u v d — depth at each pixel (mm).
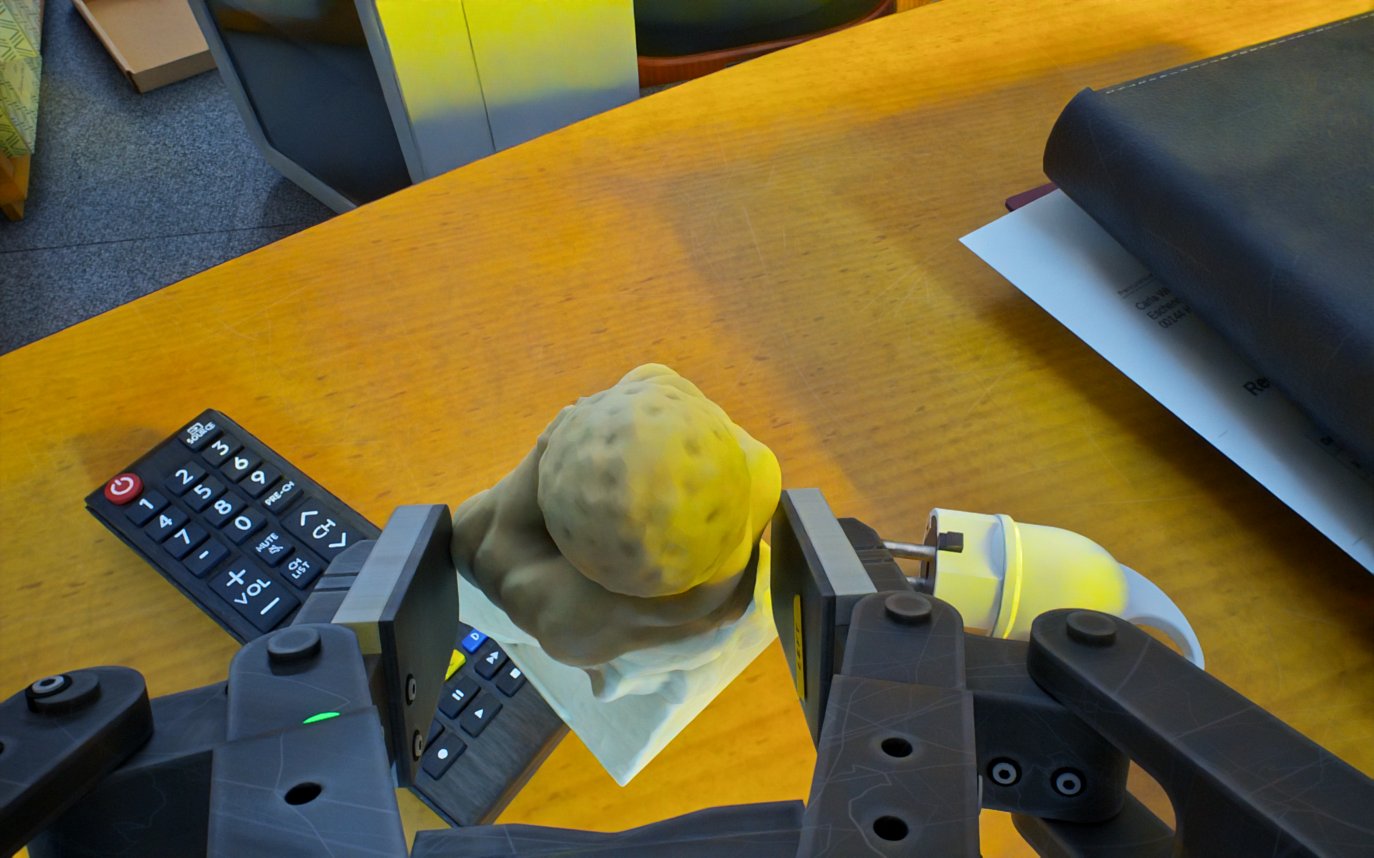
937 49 444
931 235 362
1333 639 260
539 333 327
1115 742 88
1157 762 83
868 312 336
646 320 332
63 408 304
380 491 286
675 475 97
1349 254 254
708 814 76
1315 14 469
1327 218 263
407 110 1095
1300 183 273
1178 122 291
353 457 293
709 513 99
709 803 231
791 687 249
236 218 1474
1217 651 258
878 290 343
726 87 422
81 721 84
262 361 317
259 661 93
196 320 329
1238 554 277
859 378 317
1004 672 101
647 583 102
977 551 239
